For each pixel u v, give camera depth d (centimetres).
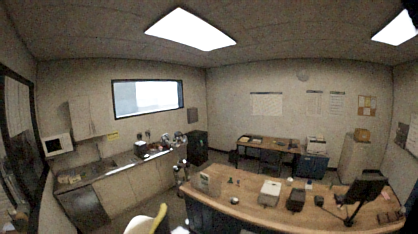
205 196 114.9
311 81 220.3
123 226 135.2
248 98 329.6
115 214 150.5
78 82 148.8
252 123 333.1
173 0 79.4
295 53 202.2
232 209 94.1
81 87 154.2
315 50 161.3
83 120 136.6
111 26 96.4
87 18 67.7
